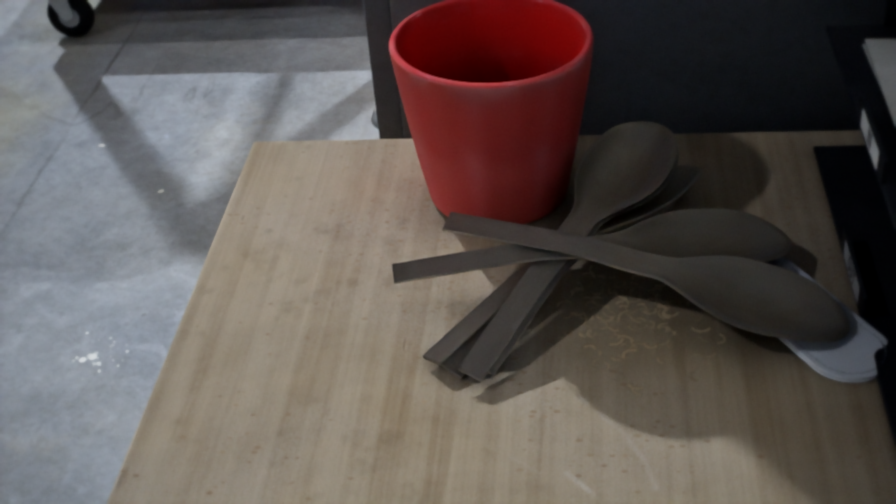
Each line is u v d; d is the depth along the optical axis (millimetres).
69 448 1653
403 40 675
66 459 1637
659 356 592
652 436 549
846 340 586
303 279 661
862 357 576
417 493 532
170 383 601
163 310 1882
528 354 600
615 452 543
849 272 625
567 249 611
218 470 551
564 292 636
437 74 707
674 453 540
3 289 1954
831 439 540
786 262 634
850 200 679
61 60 2596
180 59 2560
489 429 560
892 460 528
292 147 772
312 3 2734
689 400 566
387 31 778
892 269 627
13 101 2464
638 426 555
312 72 2471
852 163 708
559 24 687
